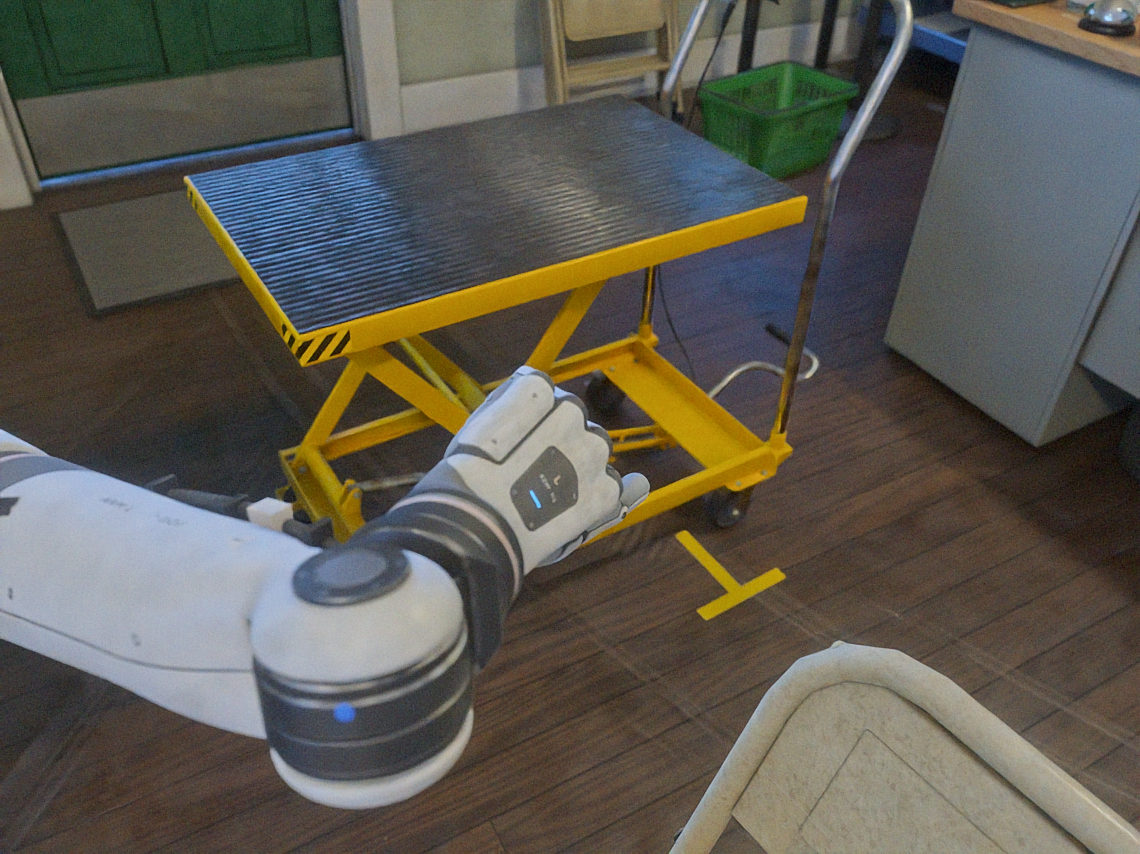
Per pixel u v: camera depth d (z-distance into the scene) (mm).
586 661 1456
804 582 1594
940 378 2022
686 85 3433
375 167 1320
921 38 3336
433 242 1155
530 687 1416
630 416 1934
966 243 1861
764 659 1468
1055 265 1706
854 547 1661
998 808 484
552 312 2236
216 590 308
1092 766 1338
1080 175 1614
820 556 1642
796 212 1290
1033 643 1506
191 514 350
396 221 1194
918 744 514
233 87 2790
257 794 1272
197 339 2109
